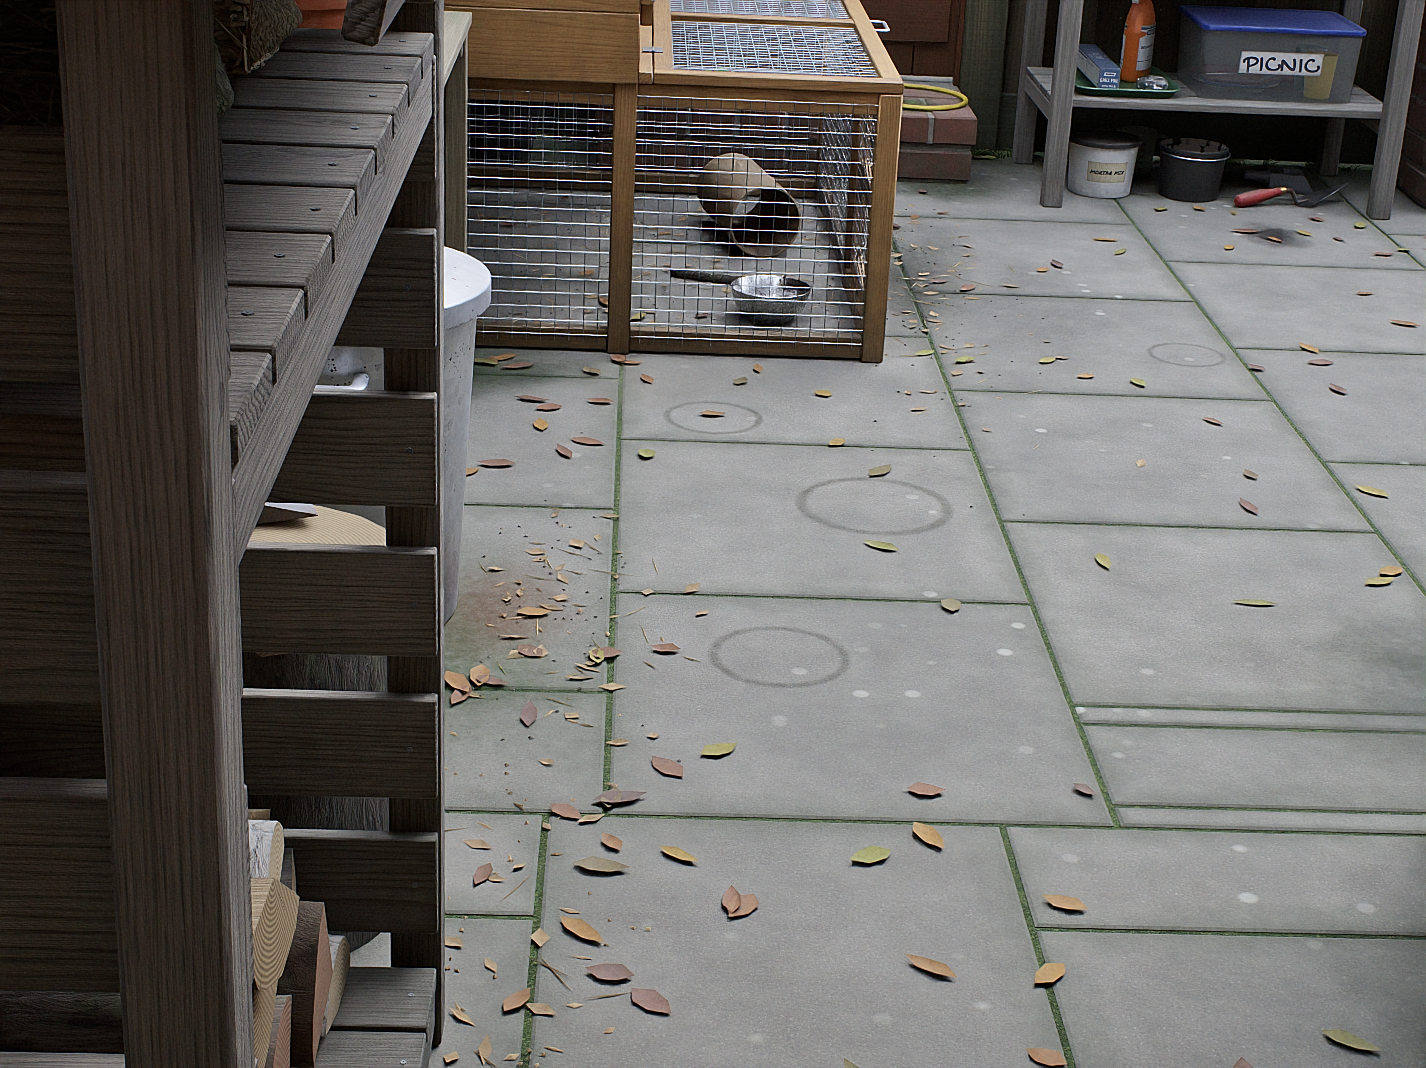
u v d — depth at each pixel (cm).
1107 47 551.4
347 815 212.1
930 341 412.4
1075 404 381.8
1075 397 385.3
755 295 393.0
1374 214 513.8
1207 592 309.3
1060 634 294.2
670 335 395.5
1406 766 263.9
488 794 247.7
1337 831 249.1
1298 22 517.0
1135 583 311.1
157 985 88.9
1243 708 276.7
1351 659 291.1
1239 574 315.8
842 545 318.9
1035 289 446.9
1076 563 316.8
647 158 522.9
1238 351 414.8
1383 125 507.7
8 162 80.9
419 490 181.7
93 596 87.4
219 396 82.2
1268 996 217.8
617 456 349.0
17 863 91.8
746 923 225.7
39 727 188.7
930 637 291.4
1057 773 258.3
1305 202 523.3
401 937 199.5
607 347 395.3
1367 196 535.6
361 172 126.0
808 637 289.6
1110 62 514.4
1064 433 367.8
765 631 290.7
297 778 191.3
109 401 79.7
